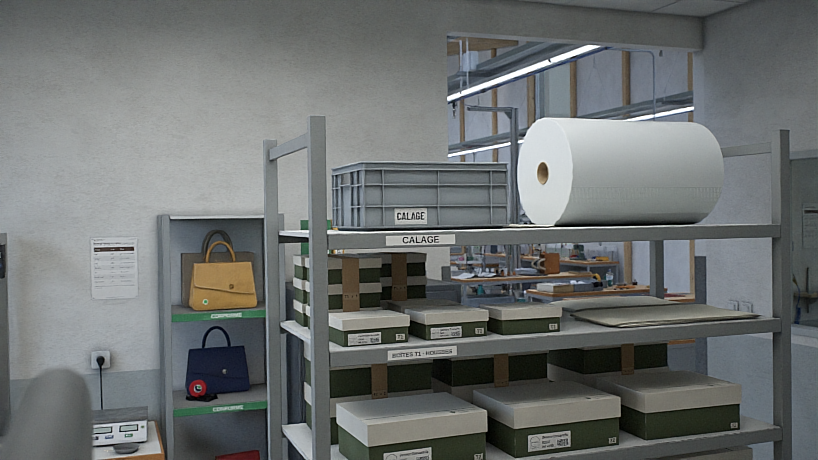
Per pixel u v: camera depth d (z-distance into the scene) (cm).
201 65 402.1
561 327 211.2
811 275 539.8
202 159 402.6
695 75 515.4
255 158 411.6
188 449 399.7
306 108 420.6
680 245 1359.8
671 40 499.4
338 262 203.9
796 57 439.8
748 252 475.4
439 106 446.3
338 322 185.7
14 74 373.1
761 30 462.9
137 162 392.0
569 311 246.0
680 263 1360.6
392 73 436.7
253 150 411.2
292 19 417.7
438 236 187.1
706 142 230.0
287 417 375.5
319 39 422.7
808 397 436.3
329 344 188.4
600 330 204.7
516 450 198.0
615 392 224.3
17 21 373.4
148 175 393.8
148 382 394.5
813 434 433.7
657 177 221.8
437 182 201.6
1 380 361.4
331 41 424.9
